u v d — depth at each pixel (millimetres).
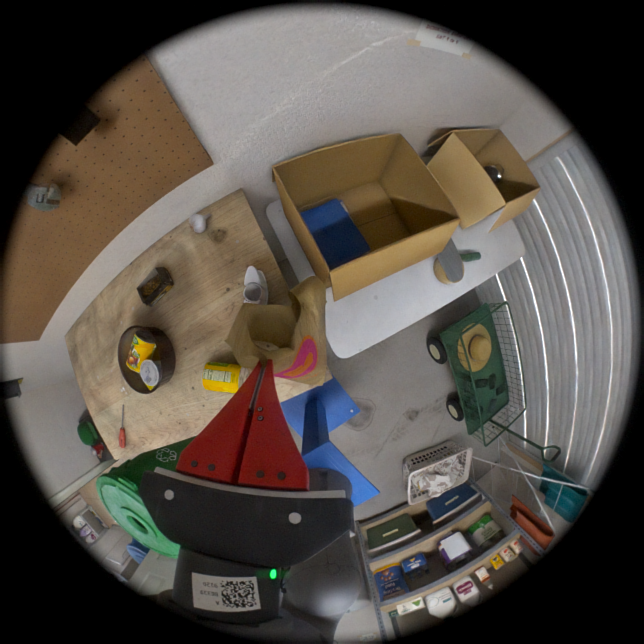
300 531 64
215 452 98
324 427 1069
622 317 302
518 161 448
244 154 405
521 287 984
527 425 1188
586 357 574
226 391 475
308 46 159
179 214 486
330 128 421
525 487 1014
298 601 178
